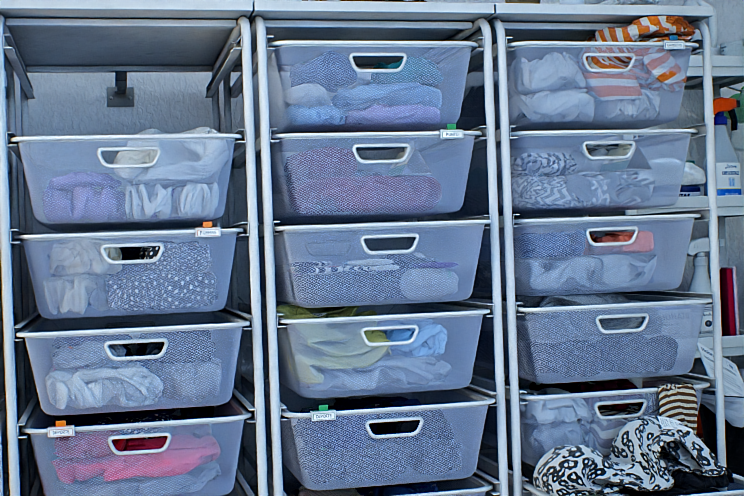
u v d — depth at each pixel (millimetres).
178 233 1905
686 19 2143
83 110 2570
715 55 2665
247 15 1966
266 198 1934
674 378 2241
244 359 2645
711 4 2916
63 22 1920
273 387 1934
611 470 1932
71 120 2564
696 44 2109
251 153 1929
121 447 1942
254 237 1929
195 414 2250
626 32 2095
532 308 2016
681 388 2087
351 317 1948
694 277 2652
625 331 2059
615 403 2071
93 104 2575
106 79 2581
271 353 1934
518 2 2108
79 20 1926
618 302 2164
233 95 2482
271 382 1935
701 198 2576
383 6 1977
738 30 2933
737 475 2045
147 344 2219
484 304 2039
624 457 2000
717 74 2592
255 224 1930
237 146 2004
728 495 1920
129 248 2115
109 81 2583
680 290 2891
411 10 1988
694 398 2090
